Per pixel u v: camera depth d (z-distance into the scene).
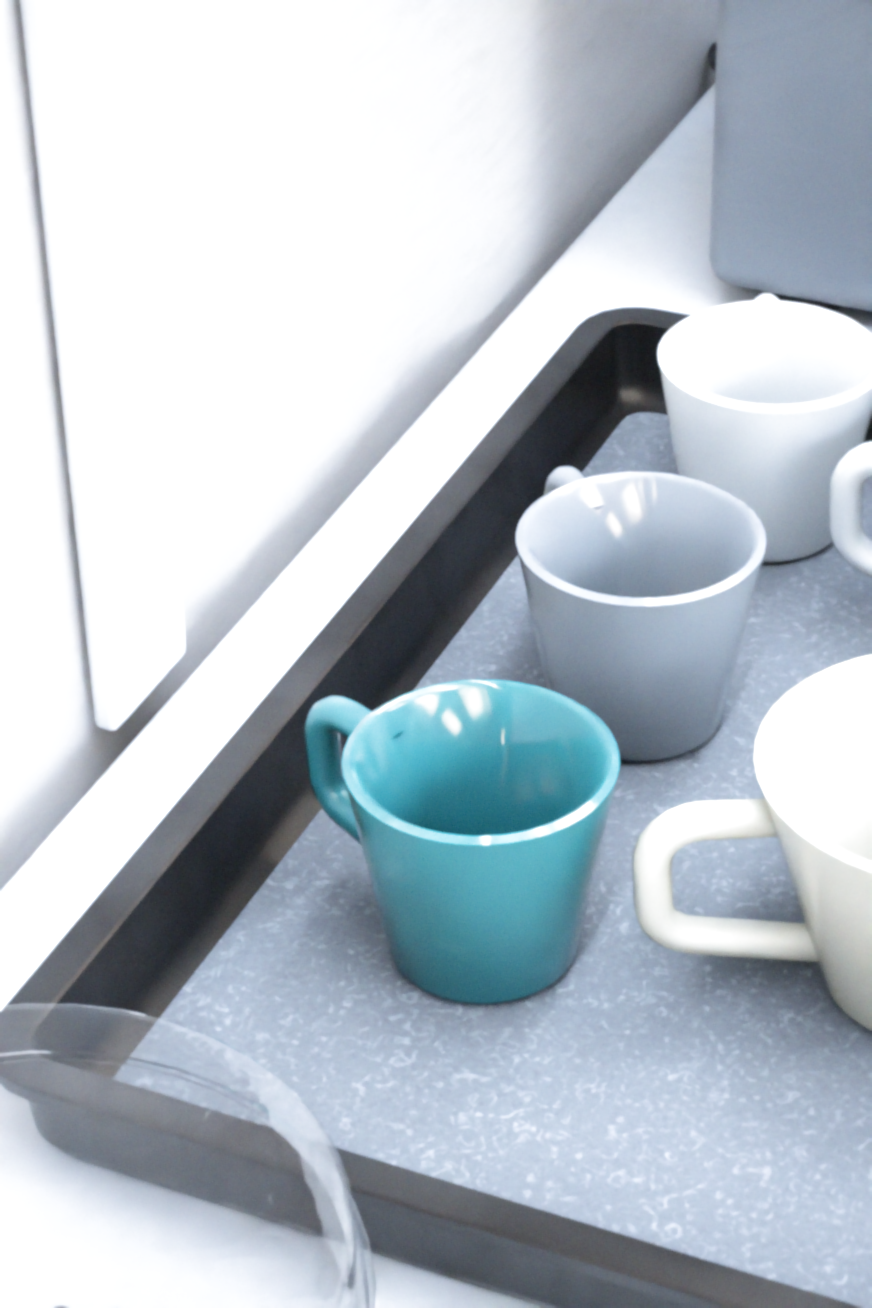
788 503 0.813
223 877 0.712
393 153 0.873
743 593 0.729
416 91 0.879
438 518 0.805
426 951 0.671
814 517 0.820
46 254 0.699
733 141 0.922
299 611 0.823
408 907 0.664
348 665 0.758
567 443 0.875
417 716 0.688
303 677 0.745
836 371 0.835
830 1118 0.648
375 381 0.899
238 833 0.716
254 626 0.817
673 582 0.773
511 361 0.937
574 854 0.655
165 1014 0.681
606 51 1.022
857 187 0.913
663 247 0.999
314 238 0.836
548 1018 0.677
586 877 0.668
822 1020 0.674
